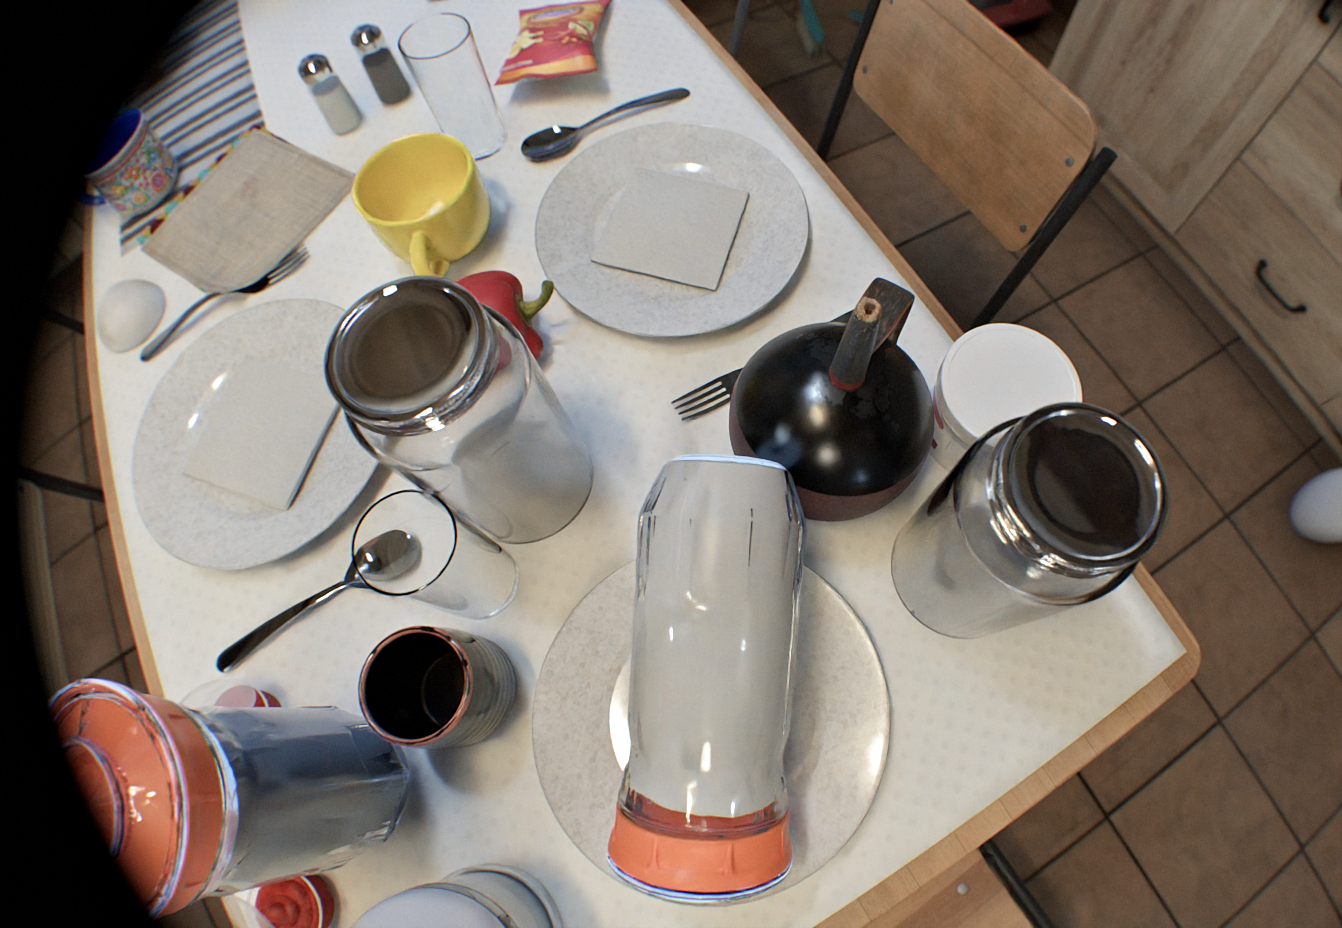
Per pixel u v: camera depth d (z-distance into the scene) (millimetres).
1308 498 1260
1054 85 597
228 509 498
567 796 432
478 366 325
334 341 326
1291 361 1363
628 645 477
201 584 483
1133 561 304
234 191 610
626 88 672
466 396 329
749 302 565
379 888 420
